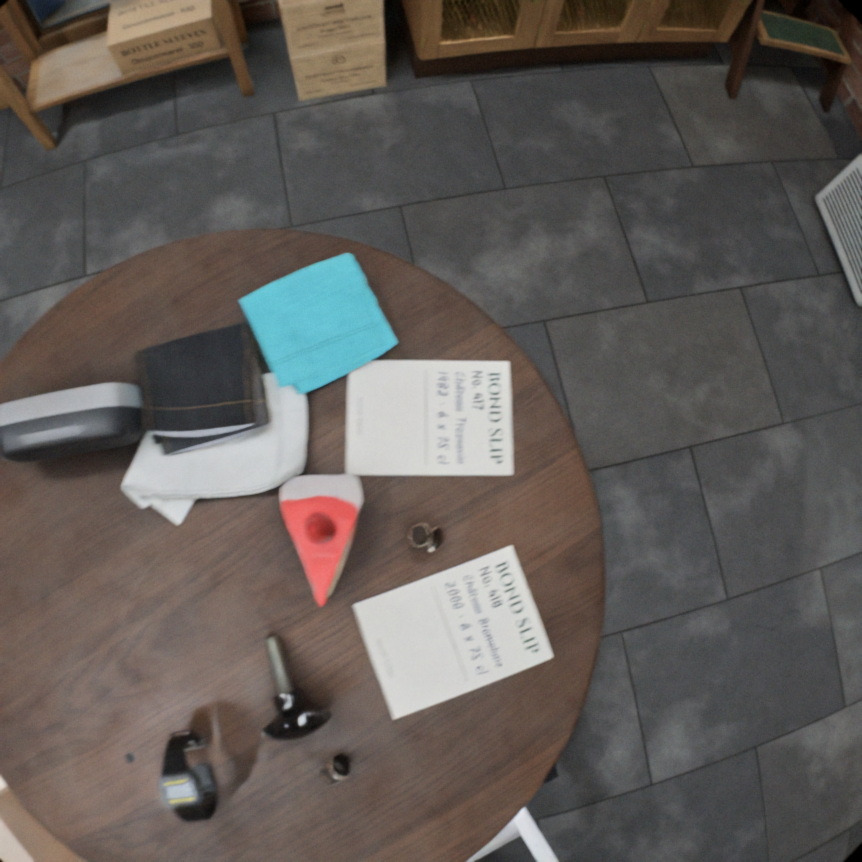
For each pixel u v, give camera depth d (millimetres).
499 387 554
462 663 507
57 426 473
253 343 541
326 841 474
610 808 1331
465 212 1613
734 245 1625
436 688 502
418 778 488
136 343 554
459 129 1666
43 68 1490
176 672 499
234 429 522
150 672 498
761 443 1515
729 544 1462
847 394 1551
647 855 1306
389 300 569
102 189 1603
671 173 1663
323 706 498
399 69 1704
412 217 1605
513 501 536
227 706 495
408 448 541
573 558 528
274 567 519
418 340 562
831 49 1523
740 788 1342
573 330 1557
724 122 1712
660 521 1469
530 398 555
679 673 1398
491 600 518
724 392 1539
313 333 551
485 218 1611
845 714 1380
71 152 1628
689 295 1590
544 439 548
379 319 551
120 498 526
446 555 526
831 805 1328
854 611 1434
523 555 527
